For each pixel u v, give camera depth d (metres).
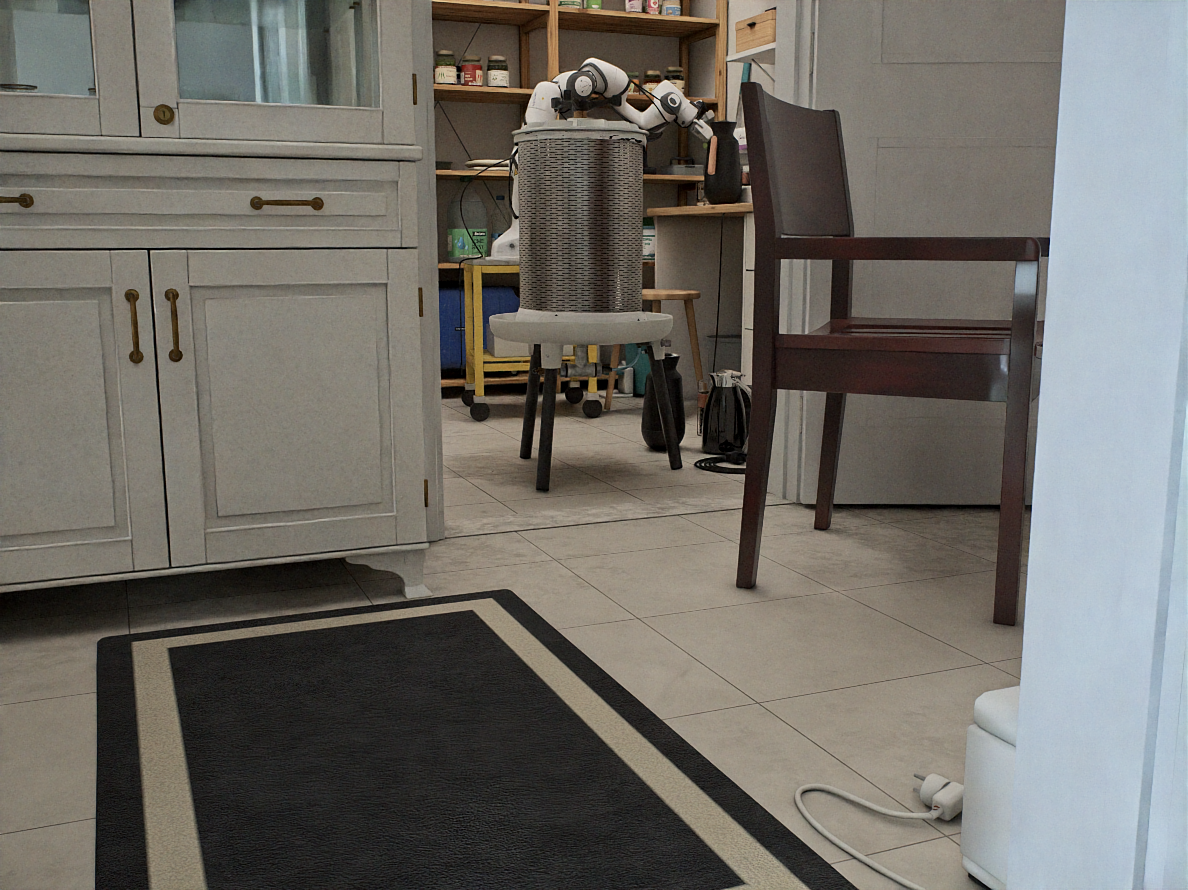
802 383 2.060
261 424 1.953
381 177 1.959
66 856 1.224
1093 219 0.852
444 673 1.718
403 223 1.986
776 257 2.032
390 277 1.993
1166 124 0.774
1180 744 0.752
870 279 2.694
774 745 1.491
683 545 2.465
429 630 1.906
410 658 1.779
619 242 2.999
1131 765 0.839
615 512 2.745
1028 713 0.950
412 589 2.110
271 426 1.960
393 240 1.984
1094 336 0.859
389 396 2.034
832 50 2.608
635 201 3.033
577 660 1.770
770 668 1.759
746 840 1.240
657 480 3.128
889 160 2.647
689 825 1.272
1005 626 1.948
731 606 2.055
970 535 2.546
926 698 1.643
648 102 4.938
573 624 1.960
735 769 1.424
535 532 2.575
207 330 1.895
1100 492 0.864
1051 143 2.631
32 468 1.829
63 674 1.737
